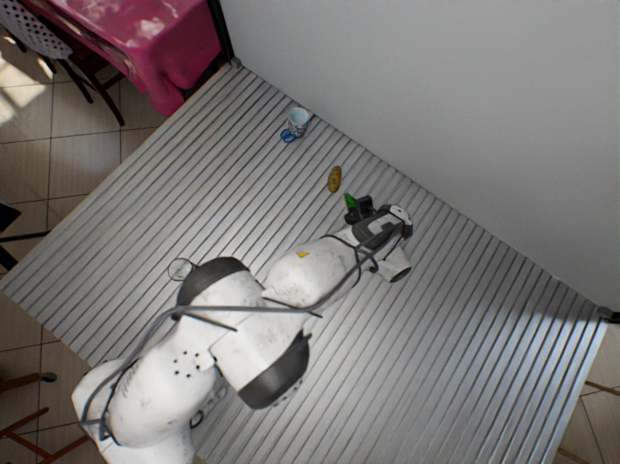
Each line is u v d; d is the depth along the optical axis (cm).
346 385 83.7
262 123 102.5
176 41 110.9
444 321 90.6
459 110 66.7
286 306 35.5
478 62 55.5
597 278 84.4
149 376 31.0
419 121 77.0
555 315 93.8
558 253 85.9
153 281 86.9
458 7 50.1
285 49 86.2
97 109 179.9
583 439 153.5
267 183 98.4
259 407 33.3
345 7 63.1
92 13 104.0
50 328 81.8
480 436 82.9
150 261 88.2
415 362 86.6
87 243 88.2
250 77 106.9
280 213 96.2
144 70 104.9
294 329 36.3
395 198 99.2
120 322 84.6
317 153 102.5
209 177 96.7
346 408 82.2
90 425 43.1
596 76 46.2
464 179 84.7
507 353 89.2
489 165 74.6
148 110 182.2
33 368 143.3
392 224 56.5
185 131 99.6
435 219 98.3
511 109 59.1
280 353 34.0
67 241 88.5
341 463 78.8
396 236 59.7
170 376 31.4
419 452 80.8
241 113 102.9
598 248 75.0
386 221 55.9
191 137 99.3
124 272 86.9
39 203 163.2
